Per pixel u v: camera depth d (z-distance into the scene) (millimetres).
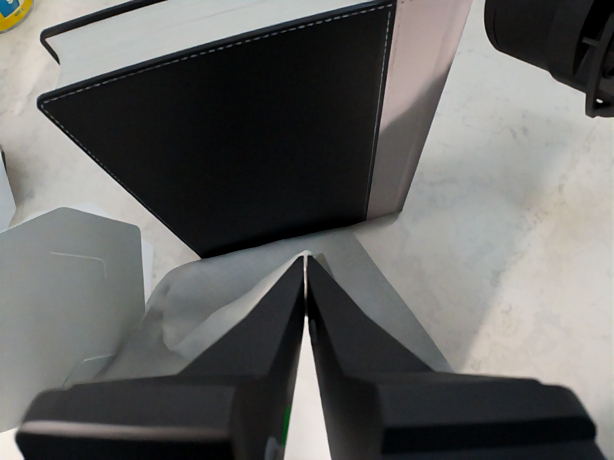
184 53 137
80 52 145
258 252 311
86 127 154
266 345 79
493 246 326
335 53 156
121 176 191
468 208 339
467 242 329
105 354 297
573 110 367
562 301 307
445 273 321
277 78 160
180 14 148
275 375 77
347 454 74
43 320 213
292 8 145
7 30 458
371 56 163
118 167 184
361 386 59
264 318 89
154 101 153
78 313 235
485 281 317
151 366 301
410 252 329
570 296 308
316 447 267
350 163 242
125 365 298
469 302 312
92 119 152
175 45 142
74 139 159
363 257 325
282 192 252
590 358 290
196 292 299
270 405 74
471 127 366
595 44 154
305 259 128
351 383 66
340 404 77
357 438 64
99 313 254
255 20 144
